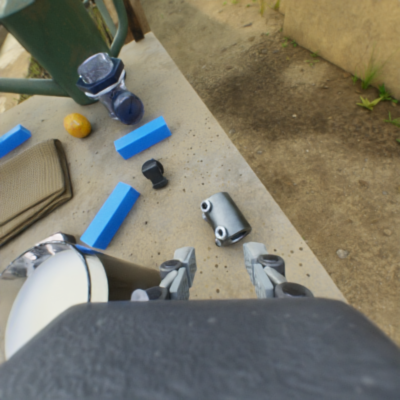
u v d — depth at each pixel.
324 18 1.260
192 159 0.274
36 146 0.348
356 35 1.131
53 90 0.403
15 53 3.853
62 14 0.304
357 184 0.946
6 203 0.313
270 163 1.134
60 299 0.108
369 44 1.090
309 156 1.086
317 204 0.958
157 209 0.252
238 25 1.944
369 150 1.004
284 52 1.554
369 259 0.800
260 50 1.657
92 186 0.305
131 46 0.510
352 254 0.824
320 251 0.863
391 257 0.784
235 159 0.255
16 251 0.286
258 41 1.725
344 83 1.247
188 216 0.234
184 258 0.104
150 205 0.258
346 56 1.238
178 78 0.380
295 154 1.119
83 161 0.341
